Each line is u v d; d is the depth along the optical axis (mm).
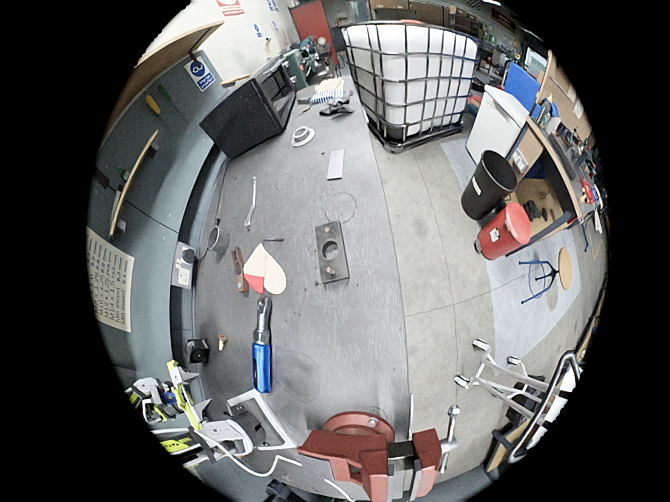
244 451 105
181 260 345
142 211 183
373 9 1599
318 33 1496
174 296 306
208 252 432
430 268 1099
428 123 1263
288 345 286
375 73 908
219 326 331
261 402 231
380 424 185
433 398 751
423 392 794
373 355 252
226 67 461
